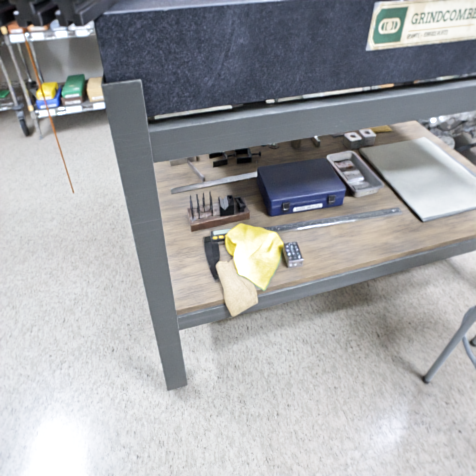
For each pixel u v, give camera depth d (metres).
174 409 1.120
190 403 1.134
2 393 1.159
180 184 1.380
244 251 1.072
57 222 1.791
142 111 0.625
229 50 0.618
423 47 0.723
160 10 0.555
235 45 0.616
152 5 0.568
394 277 1.507
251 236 1.137
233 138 0.712
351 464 1.005
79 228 1.756
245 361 1.238
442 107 0.820
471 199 1.269
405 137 1.643
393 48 0.705
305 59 0.666
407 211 1.248
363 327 1.331
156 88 0.618
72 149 2.333
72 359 1.246
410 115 0.806
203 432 1.071
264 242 1.120
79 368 1.221
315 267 1.060
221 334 1.316
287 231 1.171
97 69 2.961
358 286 1.474
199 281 1.025
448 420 1.088
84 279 1.514
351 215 1.222
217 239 1.120
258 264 1.051
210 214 1.200
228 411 1.115
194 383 1.182
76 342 1.295
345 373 1.201
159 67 0.601
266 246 1.117
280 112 0.710
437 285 1.473
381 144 1.596
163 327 0.956
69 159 2.240
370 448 1.034
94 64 2.934
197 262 1.079
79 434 1.067
